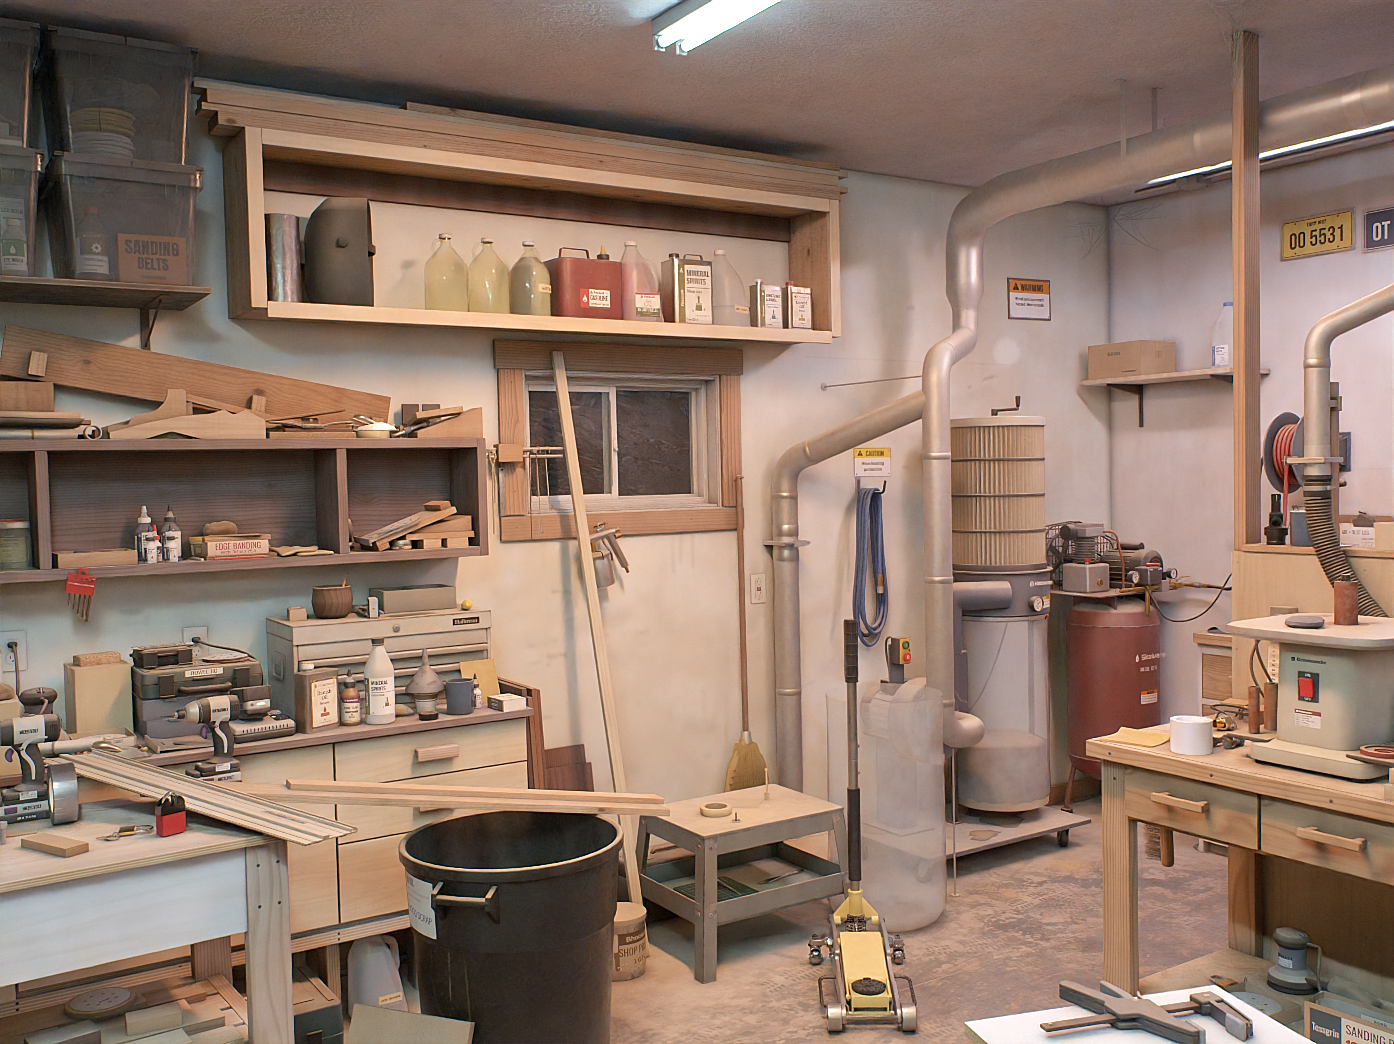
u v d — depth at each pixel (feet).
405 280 13.691
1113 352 18.794
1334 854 9.227
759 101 13.744
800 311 15.591
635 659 15.353
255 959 8.886
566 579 14.823
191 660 11.809
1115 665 18.183
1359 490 16.622
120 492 12.180
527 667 14.575
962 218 15.947
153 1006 9.545
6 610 11.694
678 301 14.652
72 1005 9.345
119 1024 9.210
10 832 9.045
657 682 15.530
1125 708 18.187
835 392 16.947
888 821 16.887
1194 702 18.865
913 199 17.627
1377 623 9.935
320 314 12.224
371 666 11.858
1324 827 9.284
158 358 12.089
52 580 11.163
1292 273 17.288
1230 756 10.268
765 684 16.420
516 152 13.347
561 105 13.731
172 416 11.794
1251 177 11.920
